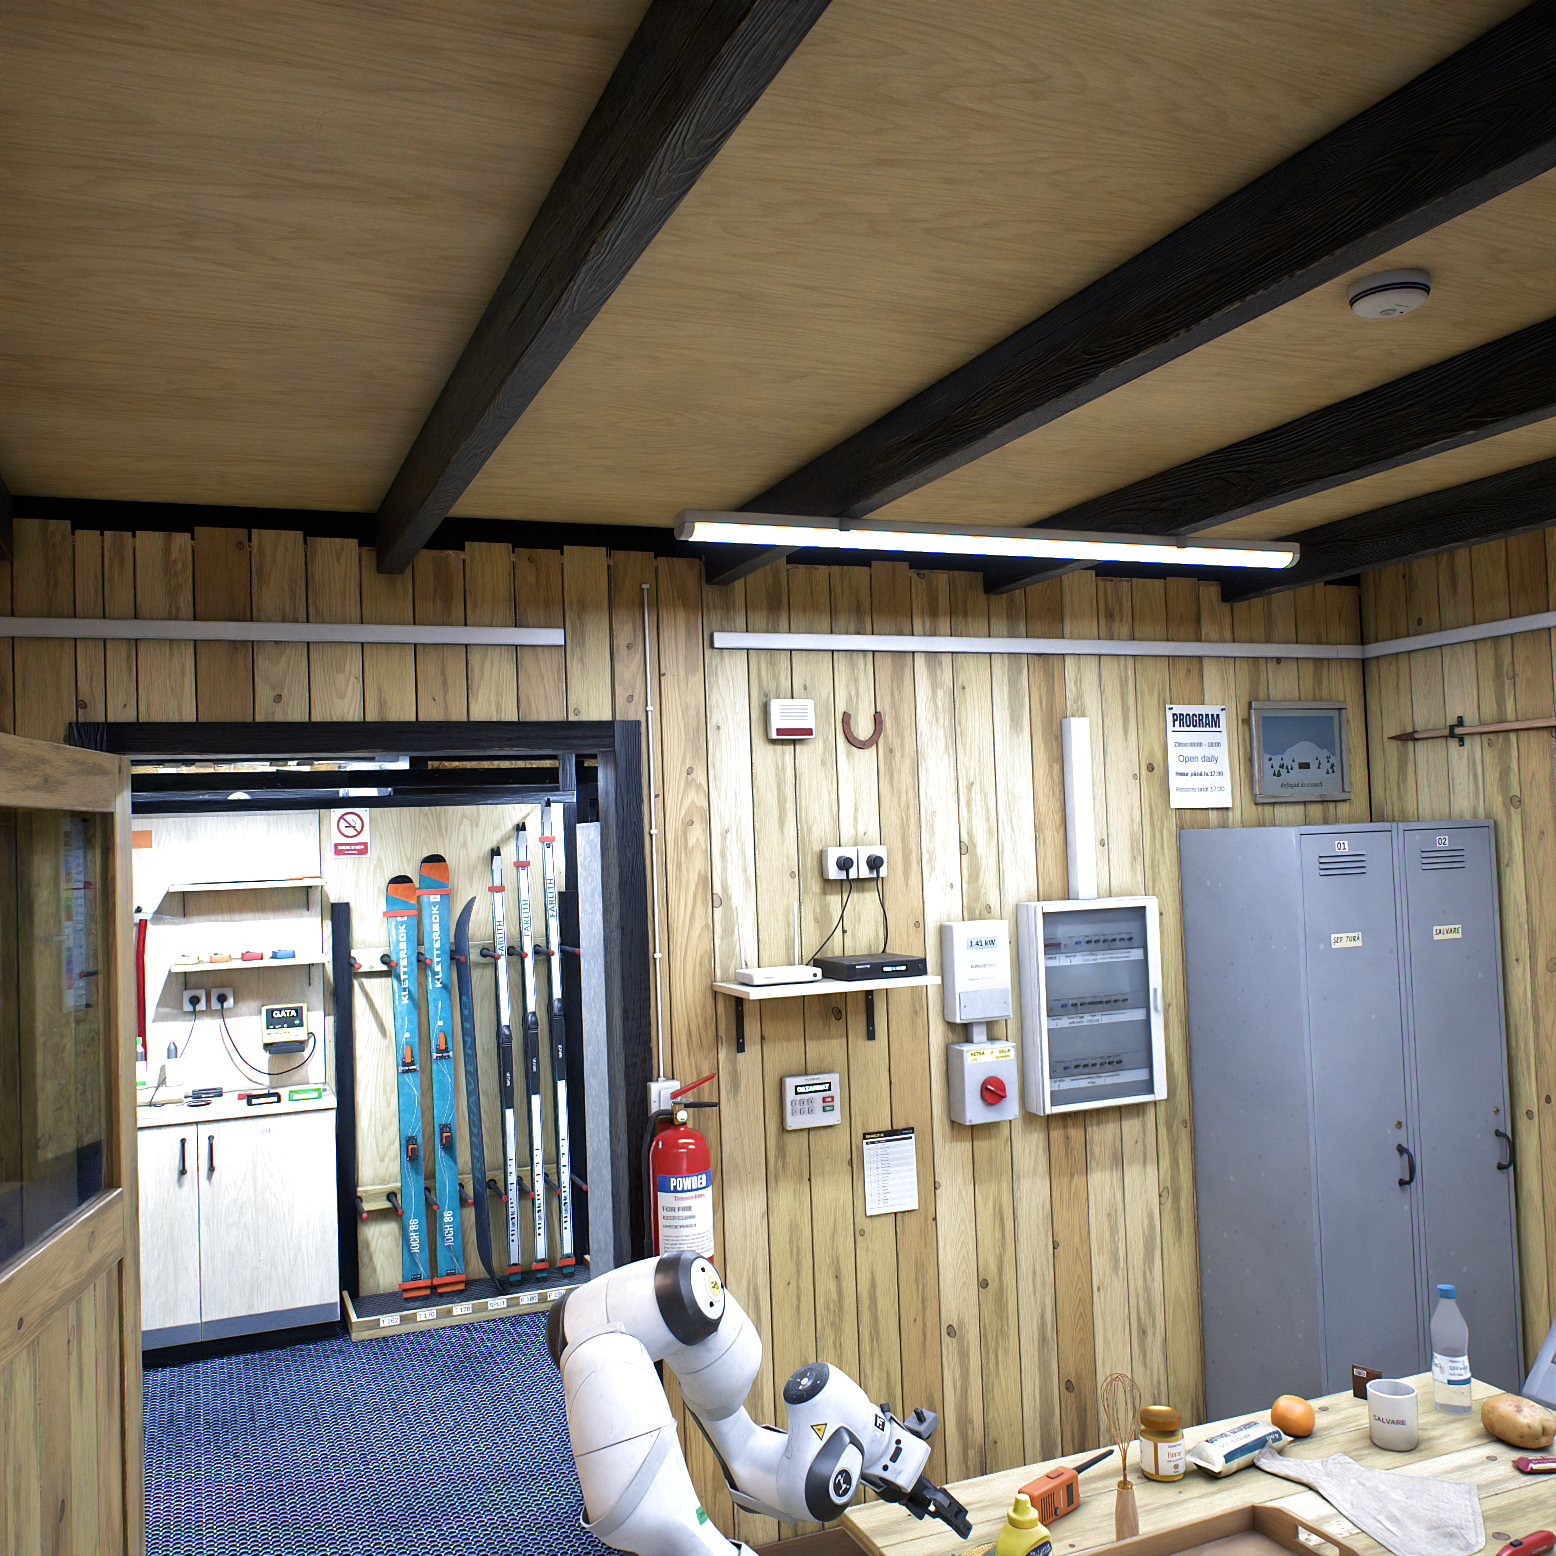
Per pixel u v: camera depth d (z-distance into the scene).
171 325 2.084
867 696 3.748
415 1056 5.786
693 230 1.823
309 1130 5.327
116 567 3.083
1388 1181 3.733
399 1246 5.861
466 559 3.368
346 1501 4.040
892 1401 3.676
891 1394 3.676
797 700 3.627
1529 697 3.849
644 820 3.494
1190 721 4.133
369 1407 4.701
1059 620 3.984
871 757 3.744
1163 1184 4.023
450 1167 5.776
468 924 5.693
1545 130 1.364
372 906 5.886
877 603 3.772
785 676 3.662
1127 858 4.031
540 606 3.430
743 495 3.252
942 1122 3.770
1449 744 4.096
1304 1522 2.063
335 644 3.247
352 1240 5.741
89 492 3.014
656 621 3.540
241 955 5.549
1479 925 3.897
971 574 3.884
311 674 3.224
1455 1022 3.847
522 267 1.833
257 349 2.196
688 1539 1.467
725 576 3.484
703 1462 3.479
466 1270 5.957
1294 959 3.678
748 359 2.325
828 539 2.869
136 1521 2.937
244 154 1.583
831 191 1.727
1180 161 1.682
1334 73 1.495
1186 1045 4.080
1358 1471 2.330
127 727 3.069
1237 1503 2.255
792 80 1.469
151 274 1.899
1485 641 3.976
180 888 5.366
